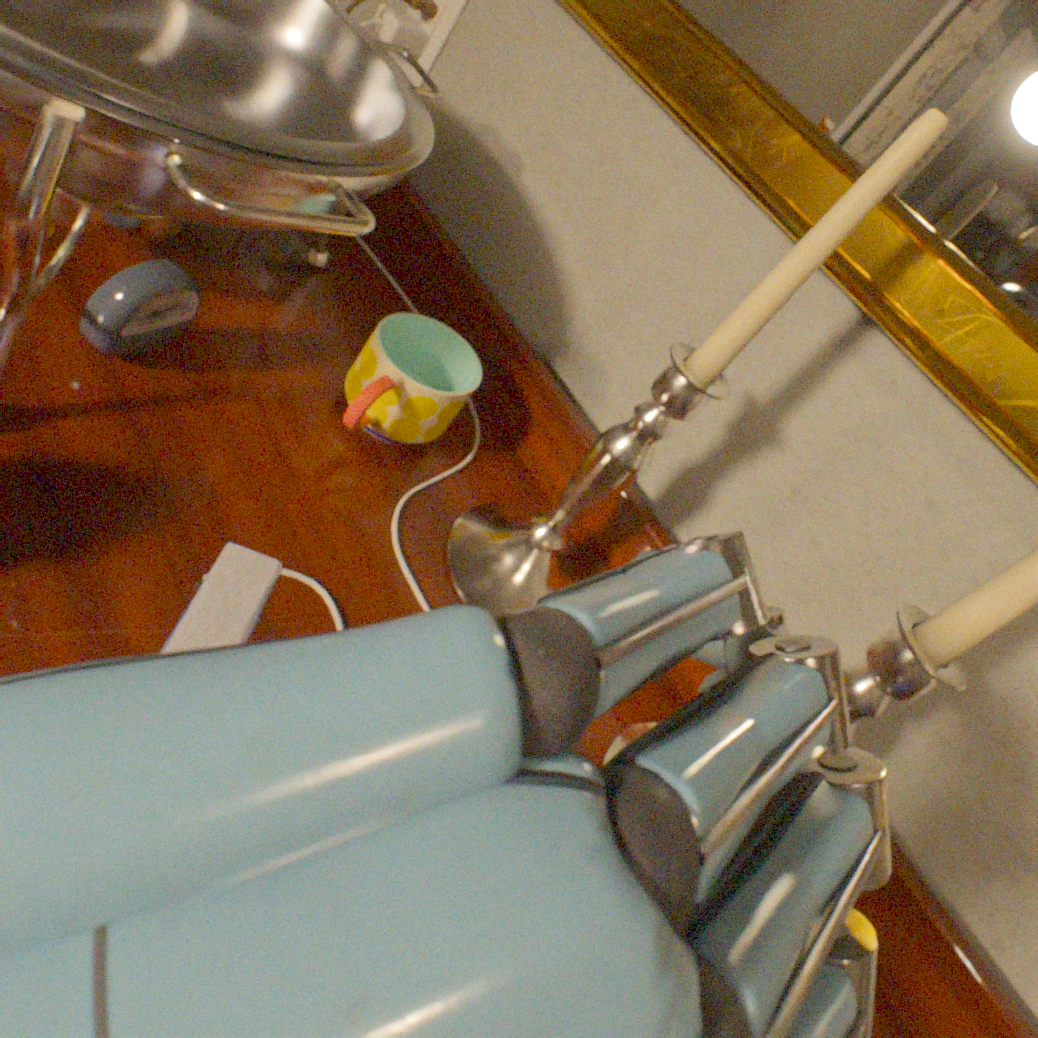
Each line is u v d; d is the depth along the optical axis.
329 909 0.058
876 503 0.477
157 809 0.056
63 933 0.052
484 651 0.071
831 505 0.494
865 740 0.486
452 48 0.693
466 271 0.638
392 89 0.503
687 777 0.083
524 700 0.072
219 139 0.324
